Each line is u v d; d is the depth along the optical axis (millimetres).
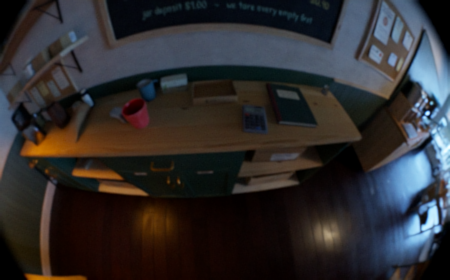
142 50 544
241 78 740
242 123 560
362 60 554
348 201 1175
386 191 1151
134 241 954
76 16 246
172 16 431
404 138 649
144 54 564
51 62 241
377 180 1282
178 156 549
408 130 663
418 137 675
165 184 851
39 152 419
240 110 611
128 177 719
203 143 507
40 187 763
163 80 624
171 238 1022
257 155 831
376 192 1177
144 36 472
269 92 672
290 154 843
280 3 395
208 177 784
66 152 448
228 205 1226
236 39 566
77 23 280
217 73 704
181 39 540
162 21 440
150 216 1119
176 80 626
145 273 786
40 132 432
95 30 366
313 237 1005
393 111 821
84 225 916
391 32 275
